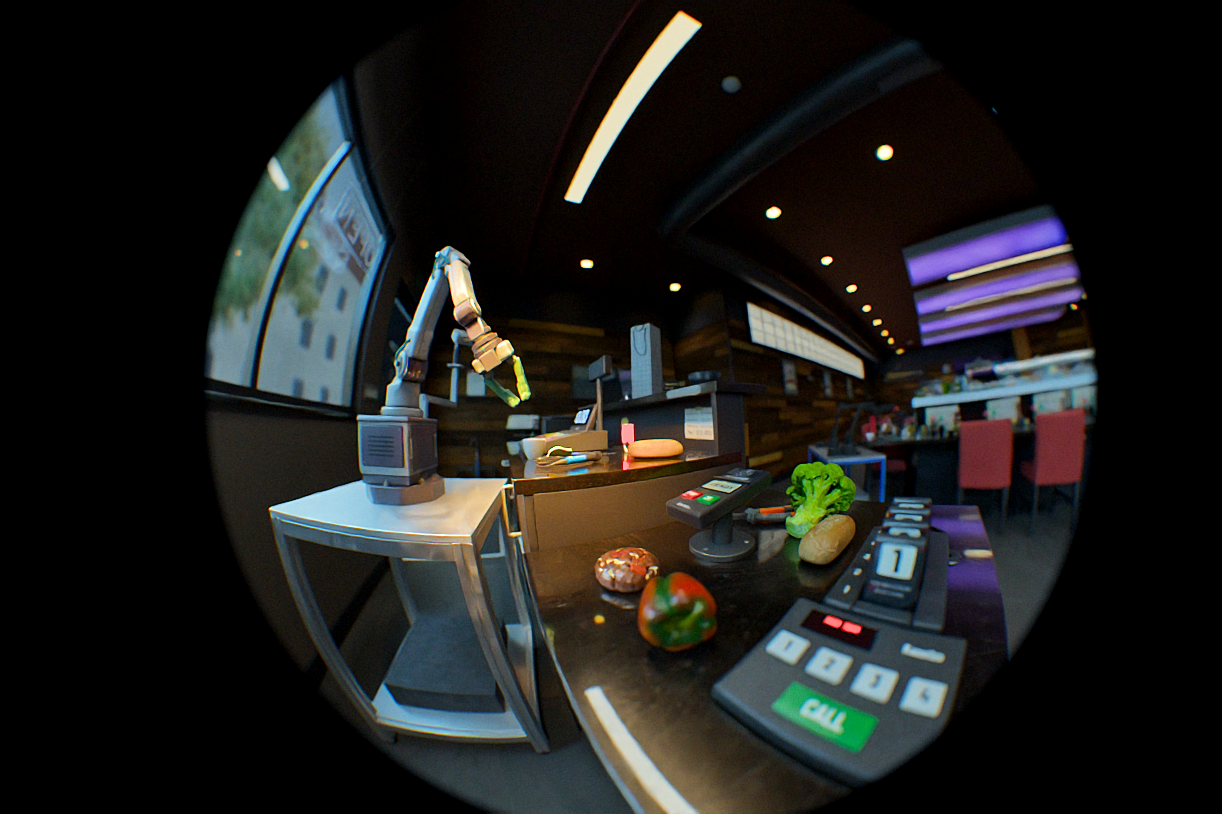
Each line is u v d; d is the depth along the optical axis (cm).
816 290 354.1
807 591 24.1
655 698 12.4
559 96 90.5
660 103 103.2
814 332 498.2
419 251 154.7
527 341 306.6
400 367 47.1
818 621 15.0
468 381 261.8
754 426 336.7
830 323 408.7
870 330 507.9
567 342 335.4
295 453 40.7
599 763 25.8
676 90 93.0
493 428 274.2
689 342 396.3
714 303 348.7
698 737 8.2
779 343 389.8
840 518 34.9
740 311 349.8
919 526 14.5
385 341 126.0
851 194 156.4
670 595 19.8
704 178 150.1
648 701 12.1
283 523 15.5
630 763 6.2
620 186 180.0
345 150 31.4
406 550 29.4
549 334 323.2
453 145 102.3
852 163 123.0
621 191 186.0
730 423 70.1
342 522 24.4
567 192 165.2
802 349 437.8
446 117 78.0
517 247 244.5
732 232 242.2
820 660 10.9
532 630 74.3
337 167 32.6
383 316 117.5
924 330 389.9
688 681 14.1
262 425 24.5
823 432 469.4
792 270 306.4
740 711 9.4
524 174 150.8
